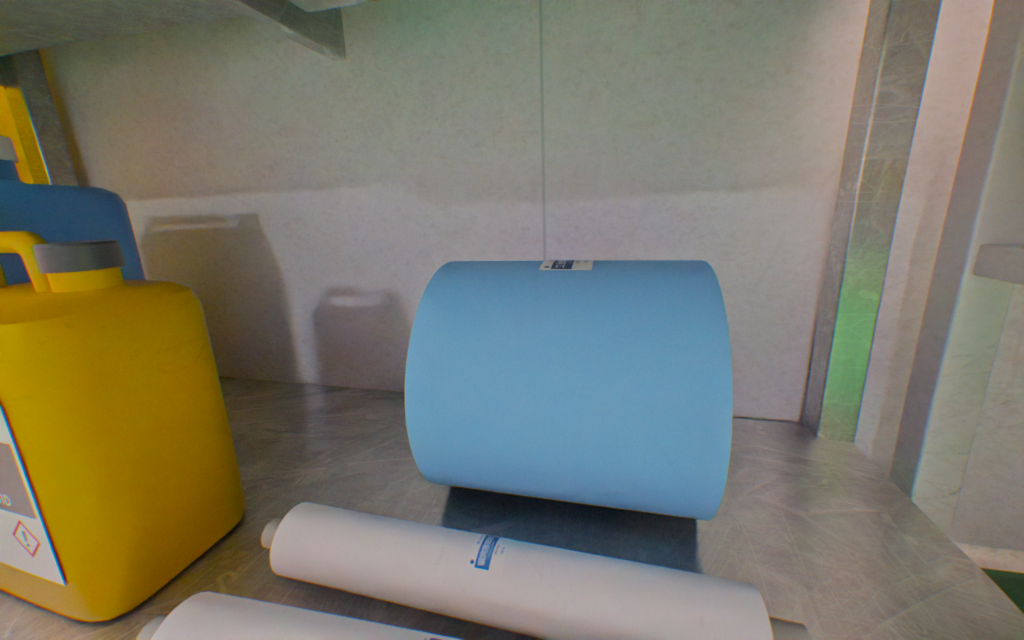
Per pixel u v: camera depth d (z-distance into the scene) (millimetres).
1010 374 491
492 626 287
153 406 323
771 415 567
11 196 412
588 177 550
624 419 305
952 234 417
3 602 334
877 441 543
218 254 730
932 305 439
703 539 365
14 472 280
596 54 512
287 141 643
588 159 544
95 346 287
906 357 511
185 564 353
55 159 715
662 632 250
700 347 300
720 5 471
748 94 484
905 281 492
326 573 311
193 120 675
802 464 460
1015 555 535
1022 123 368
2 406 268
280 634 245
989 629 286
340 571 308
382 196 627
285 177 659
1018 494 519
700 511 327
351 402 650
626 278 354
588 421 312
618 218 553
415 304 658
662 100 507
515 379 326
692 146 511
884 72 408
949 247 420
